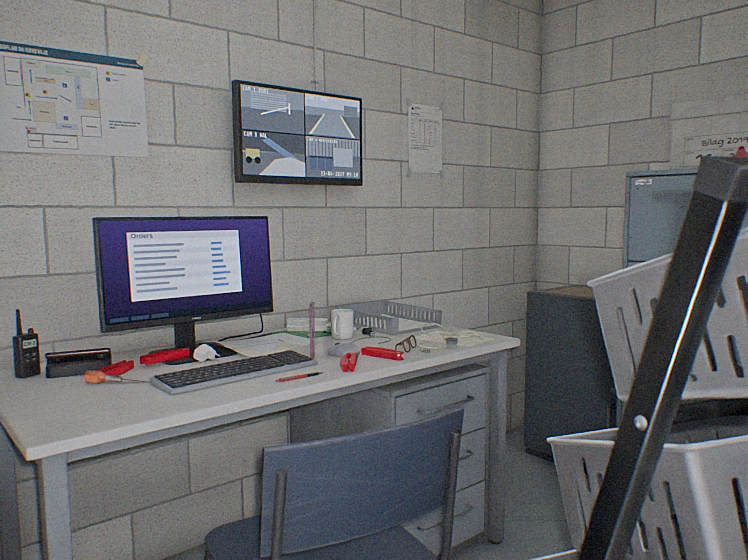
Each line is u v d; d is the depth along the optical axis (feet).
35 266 5.796
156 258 5.795
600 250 9.949
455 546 6.919
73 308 6.040
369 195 8.341
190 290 6.013
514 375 10.783
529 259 10.794
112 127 6.132
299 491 3.307
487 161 9.859
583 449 2.764
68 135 5.881
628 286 2.454
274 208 7.405
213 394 4.818
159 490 6.758
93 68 5.981
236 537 4.473
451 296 9.565
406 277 8.910
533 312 9.380
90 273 6.115
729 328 2.035
